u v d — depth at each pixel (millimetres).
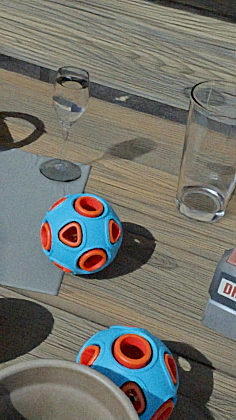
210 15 756
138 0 777
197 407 467
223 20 753
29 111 813
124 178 714
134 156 759
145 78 835
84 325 516
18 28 864
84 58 852
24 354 482
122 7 790
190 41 782
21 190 662
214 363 507
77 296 543
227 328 524
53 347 492
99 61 846
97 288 555
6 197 647
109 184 699
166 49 800
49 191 667
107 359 400
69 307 534
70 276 563
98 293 550
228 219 677
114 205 666
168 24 780
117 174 719
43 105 834
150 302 551
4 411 360
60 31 842
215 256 621
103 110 849
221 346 521
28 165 703
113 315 531
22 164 704
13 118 792
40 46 867
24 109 816
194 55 791
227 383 490
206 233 650
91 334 509
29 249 584
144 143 790
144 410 395
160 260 601
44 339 498
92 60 849
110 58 837
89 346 419
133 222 646
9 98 835
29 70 2833
